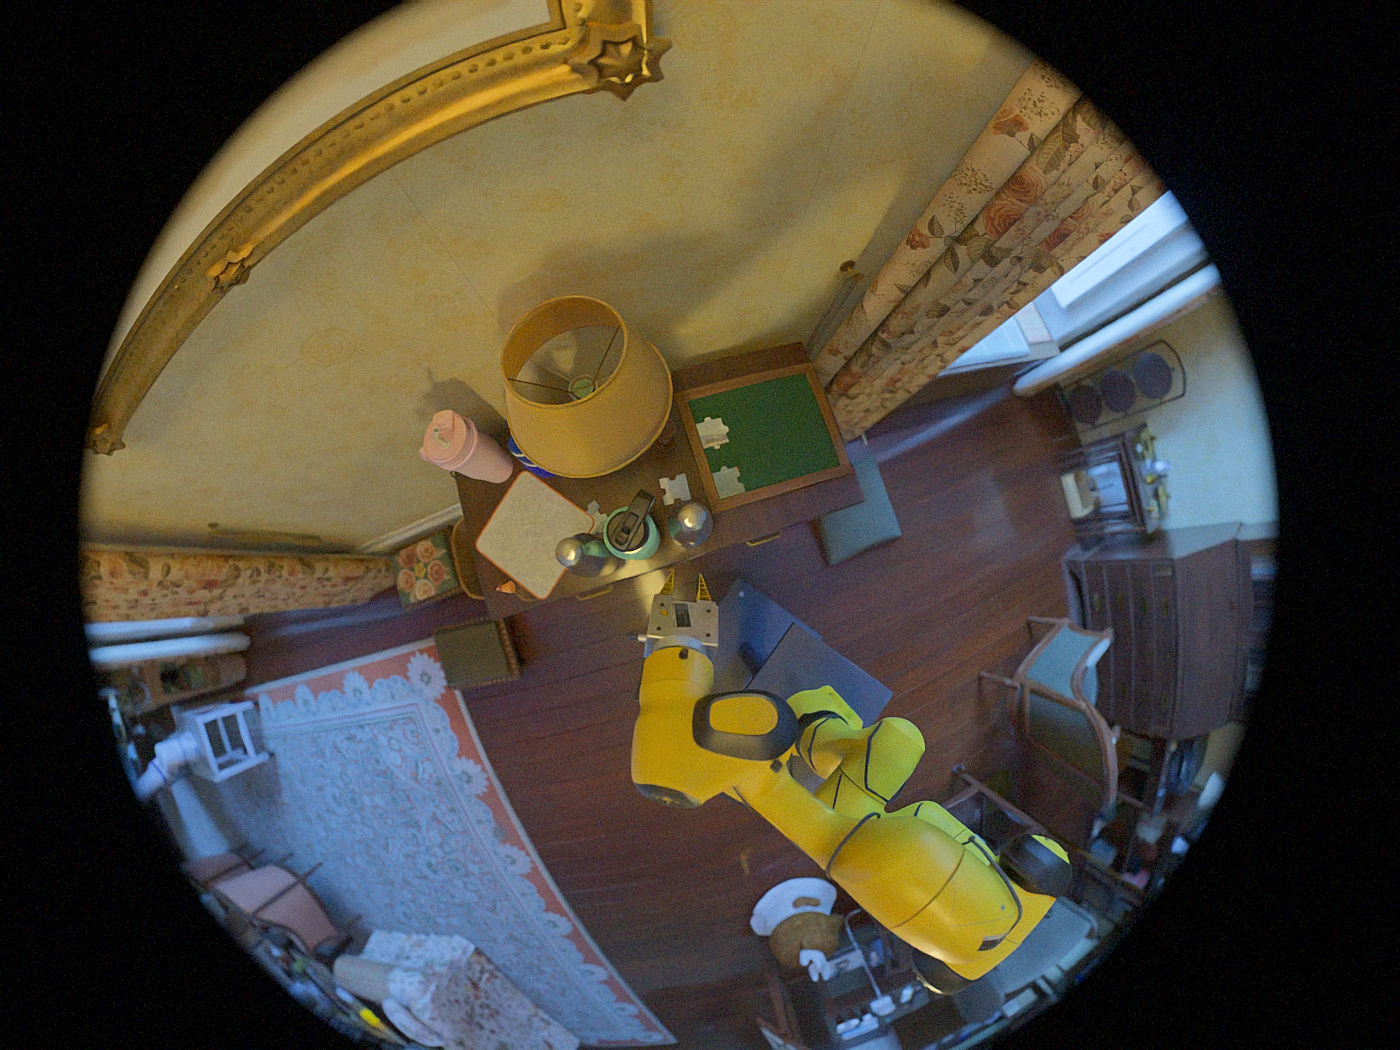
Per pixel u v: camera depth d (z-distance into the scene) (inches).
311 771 62.60
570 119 10.65
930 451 68.17
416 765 63.56
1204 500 35.70
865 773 20.28
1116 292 34.12
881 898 9.41
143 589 15.45
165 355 7.36
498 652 58.16
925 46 6.81
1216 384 26.10
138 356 6.25
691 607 22.13
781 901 57.55
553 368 31.80
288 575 36.91
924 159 14.94
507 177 12.64
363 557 55.33
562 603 66.13
